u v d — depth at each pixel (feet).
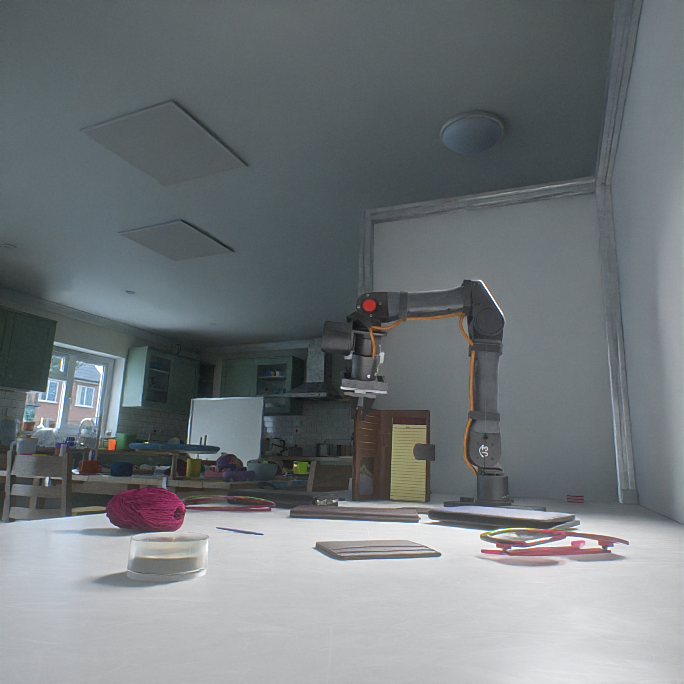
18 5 6.397
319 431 22.576
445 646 0.819
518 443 5.199
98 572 1.259
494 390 3.561
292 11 6.360
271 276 15.550
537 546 1.902
